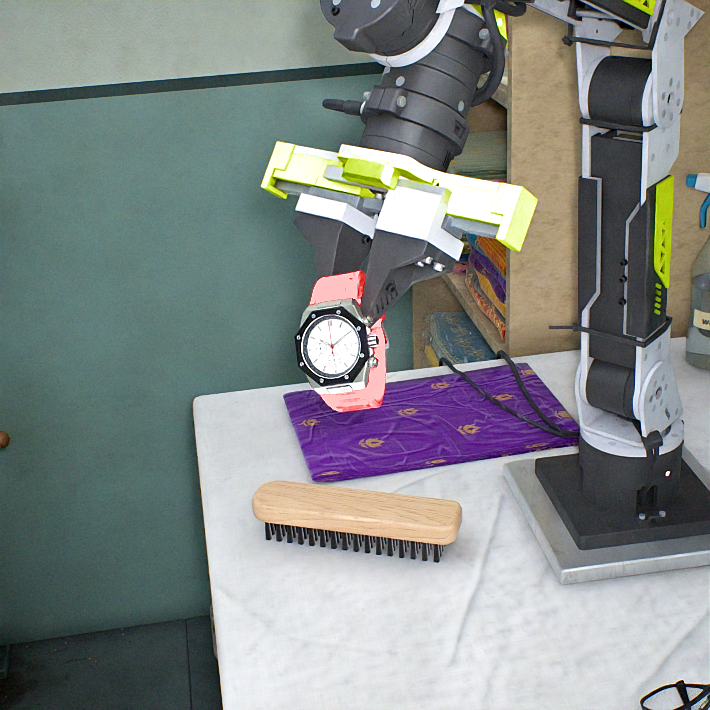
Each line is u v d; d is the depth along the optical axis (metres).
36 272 1.942
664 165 0.906
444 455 1.202
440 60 0.667
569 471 1.112
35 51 1.793
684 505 1.048
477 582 1.009
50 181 1.882
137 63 1.828
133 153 1.886
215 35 1.831
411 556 1.044
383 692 0.888
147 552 2.213
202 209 1.946
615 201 0.919
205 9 1.811
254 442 1.260
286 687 0.898
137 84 1.841
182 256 1.975
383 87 0.665
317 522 1.052
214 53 1.842
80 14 1.782
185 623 2.282
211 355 2.062
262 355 2.080
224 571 1.043
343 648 0.937
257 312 2.043
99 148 1.873
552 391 1.335
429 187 0.654
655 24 0.826
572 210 1.384
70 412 2.061
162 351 2.043
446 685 0.891
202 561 2.243
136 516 2.175
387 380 1.383
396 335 2.110
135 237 1.946
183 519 2.196
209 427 1.297
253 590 1.015
